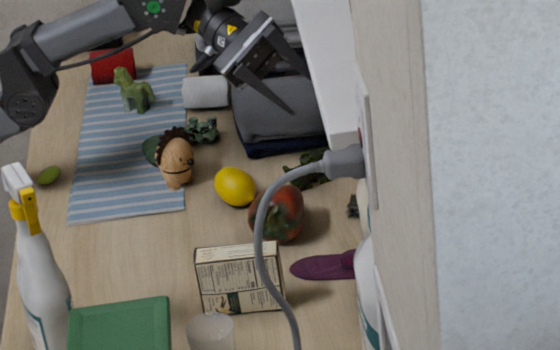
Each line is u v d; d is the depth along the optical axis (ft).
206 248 5.569
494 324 2.813
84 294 5.882
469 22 2.453
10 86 6.131
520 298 2.785
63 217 6.469
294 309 5.616
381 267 3.903
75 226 6.385
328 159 3.743
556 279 2.769
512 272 2.749
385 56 3.057
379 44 3.142
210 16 5.924
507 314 2.803
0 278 9.192
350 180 6.472
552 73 2.523
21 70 6.083
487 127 2.569
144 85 7.225
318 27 4.559
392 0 2.790
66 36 6.036
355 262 4.738
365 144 3.688
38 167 6.931
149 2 5.875
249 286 5.545
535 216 2.684
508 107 2.551
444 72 2.500
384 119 3.265
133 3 5.919
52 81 6.199
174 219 6.341
